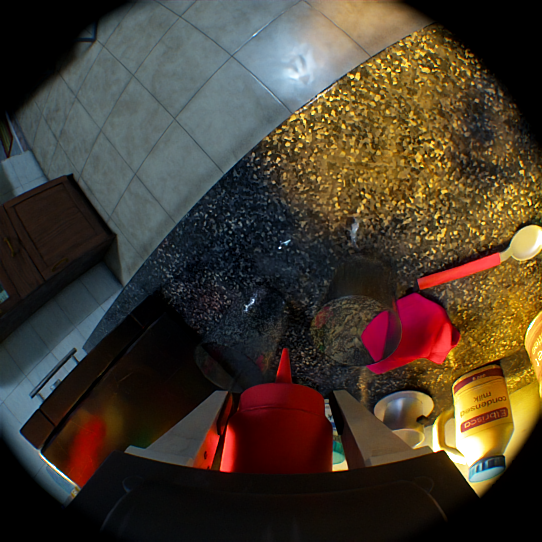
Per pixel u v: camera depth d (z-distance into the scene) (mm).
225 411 125
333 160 222
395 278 256
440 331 247
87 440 216
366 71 168
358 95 183
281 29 736
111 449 230
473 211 193
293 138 223
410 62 149
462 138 166
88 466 198
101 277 1733
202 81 950
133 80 1018
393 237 237
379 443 83
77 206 1421
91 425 229
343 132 205
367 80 173
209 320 379
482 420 202
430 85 153
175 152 1174
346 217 244
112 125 1193
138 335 349
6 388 902
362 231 245
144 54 924
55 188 1325
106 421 245
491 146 156
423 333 255
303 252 278
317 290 295
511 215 175
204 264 331
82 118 1223
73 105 1189
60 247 1246
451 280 233
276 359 374
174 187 1275
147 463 55
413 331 263
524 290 199
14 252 996
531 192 153
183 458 74
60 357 1276
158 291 388
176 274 356
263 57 828
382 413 356
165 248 340
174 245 332
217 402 129
